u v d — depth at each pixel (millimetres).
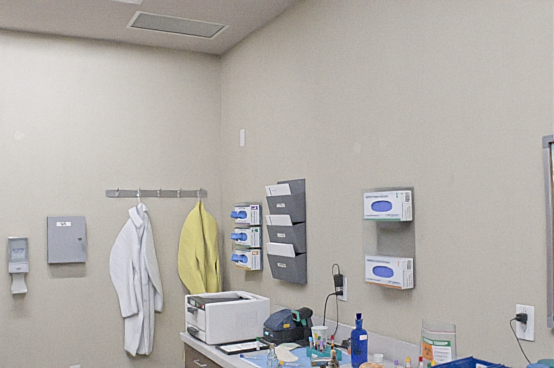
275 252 3054
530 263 1681
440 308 2033
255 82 3503
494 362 1795
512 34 1745
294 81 3051
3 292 3201
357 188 2517
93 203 3517
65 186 3431
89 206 3502
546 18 1626
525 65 1702
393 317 2276
